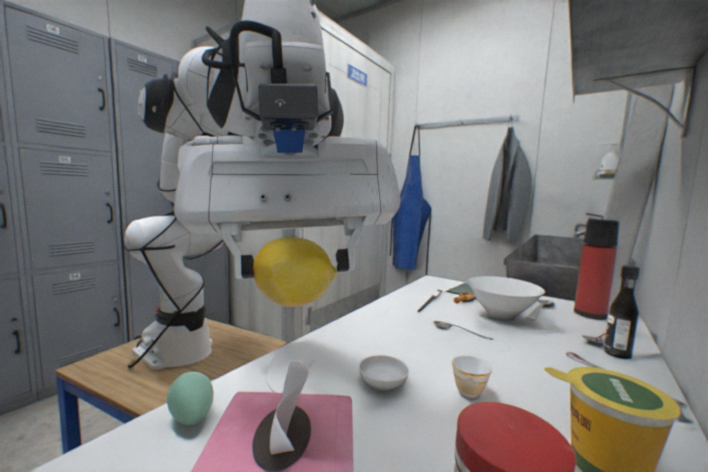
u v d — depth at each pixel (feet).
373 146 1.024
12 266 4.901
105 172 5.723
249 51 0.822
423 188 9.368
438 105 8.897
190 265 7.194
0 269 4.803
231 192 0.942
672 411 1.110
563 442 0.691
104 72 5.565
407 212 9.242
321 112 1.037
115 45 5.660
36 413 5.066
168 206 6.671
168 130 2.292
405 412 1.596
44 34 4.921
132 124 5.985
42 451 4.356
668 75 2.565
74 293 5.544
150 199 6.374
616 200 3.453
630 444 1.115
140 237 2.547
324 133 1.146
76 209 5.446
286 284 0.855
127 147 5.958
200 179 0.940
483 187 8.438
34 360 5.223
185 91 1.915
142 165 6.193
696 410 1.675
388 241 10.177
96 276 5.771
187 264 7.135
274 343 3.354
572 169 7.321
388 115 9.465
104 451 1.305
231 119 1.290
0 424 4.815
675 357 2.073
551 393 1.787
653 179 3.336
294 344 2.272
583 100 7.095
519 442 0.686
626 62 2.345
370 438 1.418
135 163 6.093
